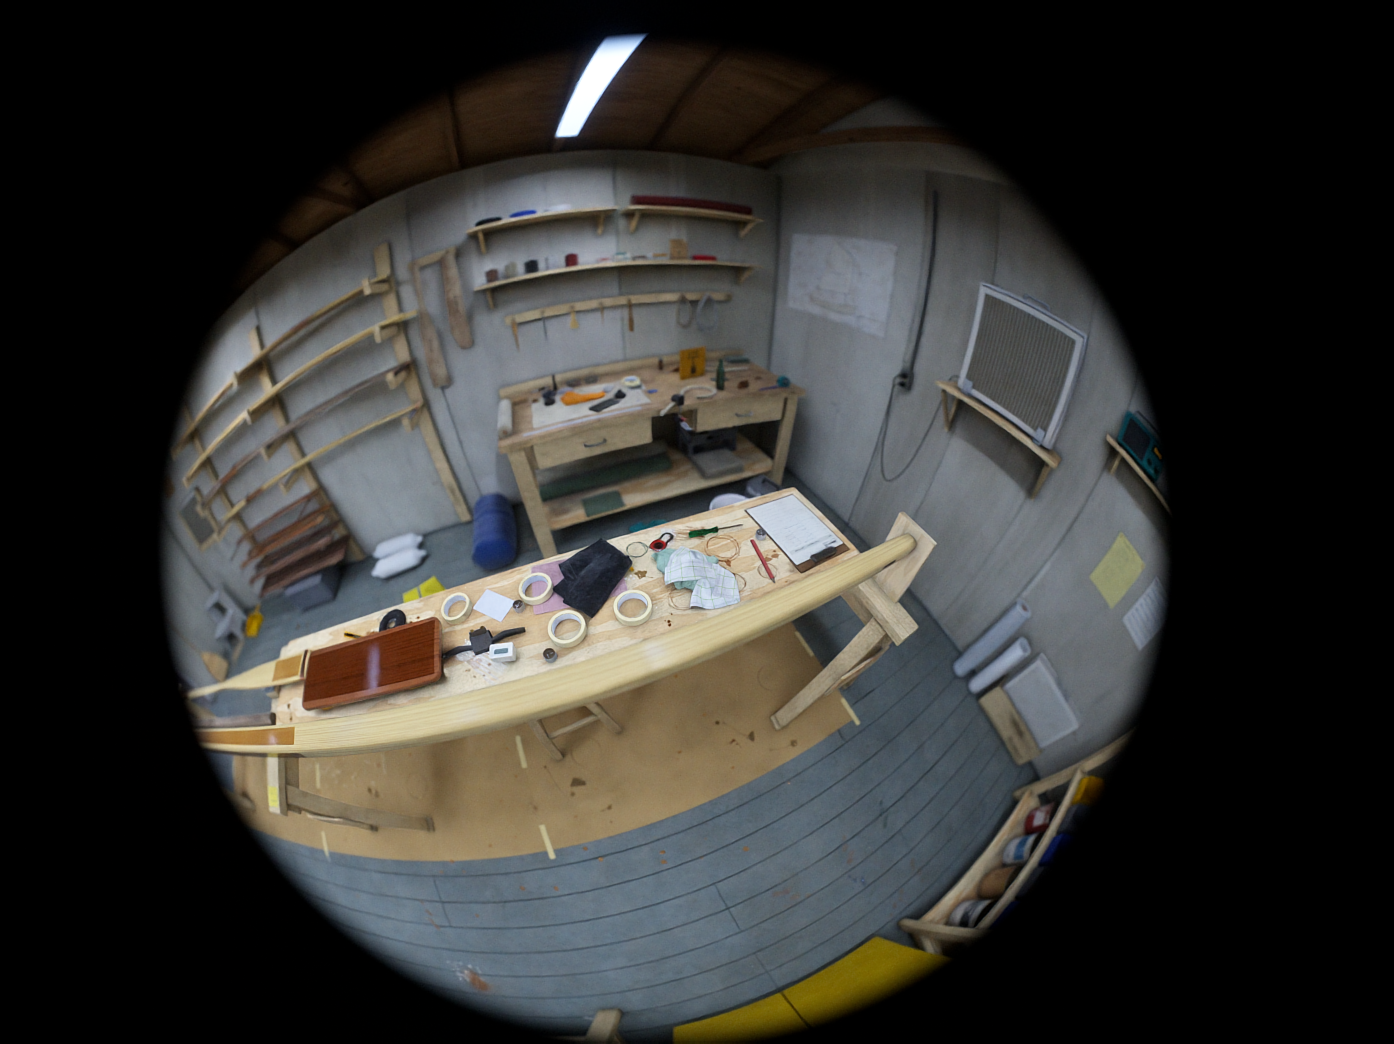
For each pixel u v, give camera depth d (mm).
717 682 1529
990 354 800
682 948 637
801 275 1759
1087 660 610
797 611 642
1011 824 581
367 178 486
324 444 1463
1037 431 713
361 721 429
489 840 945
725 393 1800
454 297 1334
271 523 1458
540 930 659
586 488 2202
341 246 739
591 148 1062
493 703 501
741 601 905
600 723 1393
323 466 1542
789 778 1174
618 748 1310
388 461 1813
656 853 974
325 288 856
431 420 1788
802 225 1494
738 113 772
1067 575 762
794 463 2669
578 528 2304
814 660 1574
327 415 1368
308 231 518
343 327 1100
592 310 1785
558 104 581
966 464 1250
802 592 662
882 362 1532
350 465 1666
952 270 837
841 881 780
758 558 1012
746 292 2012
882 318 1385
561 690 527
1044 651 892
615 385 1928
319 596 1721
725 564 999
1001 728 1043
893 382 1382
